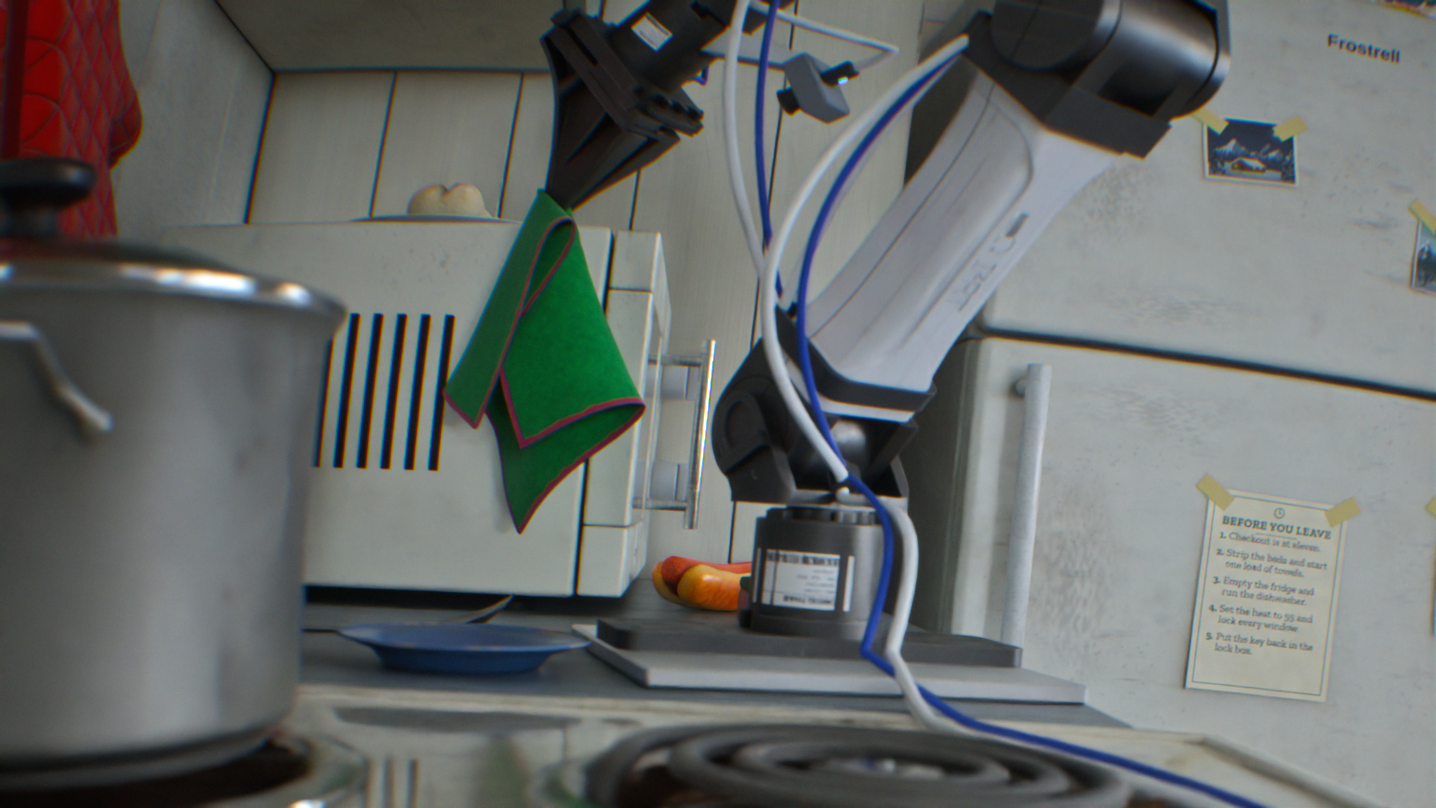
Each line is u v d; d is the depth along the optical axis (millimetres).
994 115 649
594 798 446
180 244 916
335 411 960
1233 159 1485
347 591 1112
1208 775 591
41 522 322
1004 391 1494
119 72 639
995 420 1499
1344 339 1549
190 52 1036
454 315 959
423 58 1303
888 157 1468
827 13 1422
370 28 1188
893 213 702
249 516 379
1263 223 1507
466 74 1365
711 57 816
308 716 548
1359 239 1529
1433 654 1640
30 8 525
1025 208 675
